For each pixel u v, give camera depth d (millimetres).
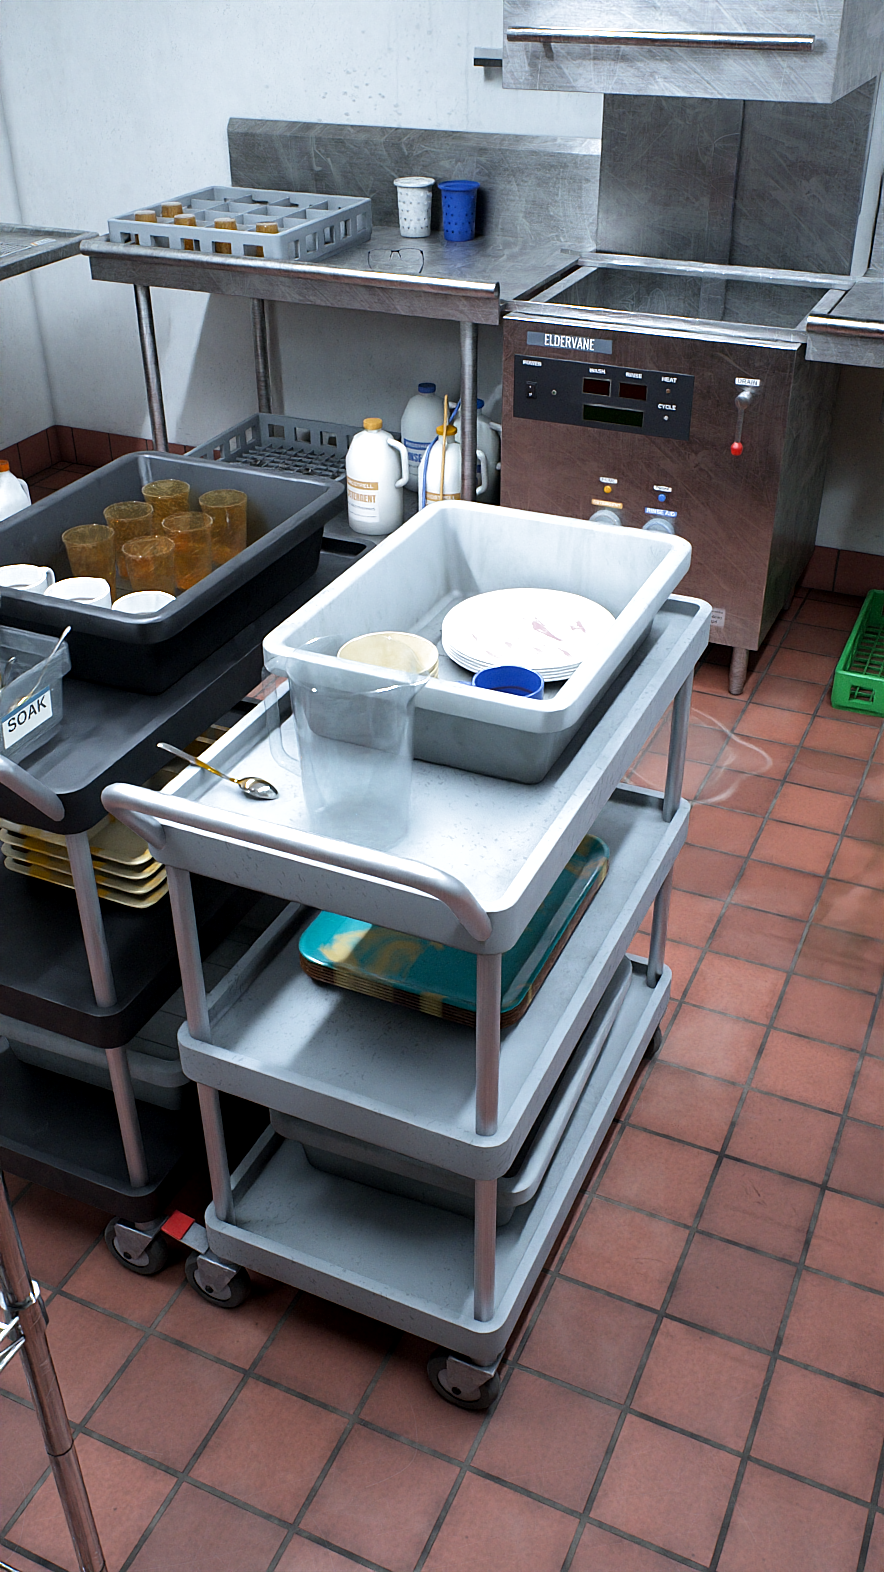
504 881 1418
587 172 3571
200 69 3897
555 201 3642
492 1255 1643
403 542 1837
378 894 1385
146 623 1638
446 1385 1804
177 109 3986
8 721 1592
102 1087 2073
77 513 2004
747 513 3112
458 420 3709
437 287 3135
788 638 3656
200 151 4022
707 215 3388
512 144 3620
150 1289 1980
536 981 1727
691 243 3437
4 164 4277
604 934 1857
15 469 4621
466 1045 1683
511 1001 1681
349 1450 1774
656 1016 2194
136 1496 1726
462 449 3406
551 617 1865
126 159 4135
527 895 1380
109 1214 2092
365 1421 1807
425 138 3709
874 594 3663
